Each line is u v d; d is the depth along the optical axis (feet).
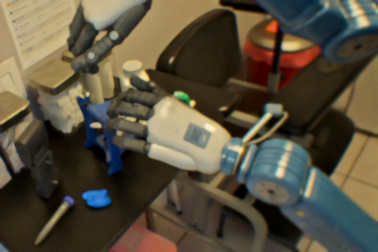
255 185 1.896
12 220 2.634
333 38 2.261
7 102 2.833
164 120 2.049
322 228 1.870
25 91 3.183
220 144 2.001
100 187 2.708
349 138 3.917
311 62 3.360
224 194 3.876
